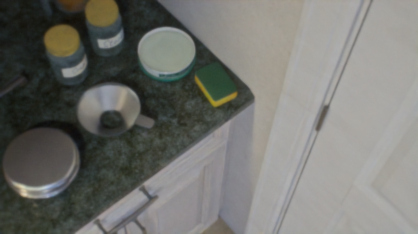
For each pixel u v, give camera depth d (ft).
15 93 4.359
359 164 3.857
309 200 4.787
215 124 4.344
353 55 3.252
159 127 4.263
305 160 4.451
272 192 5.159
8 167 3.782
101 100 4.217
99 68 4.515
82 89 4.406
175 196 5.145
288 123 4.179
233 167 5.759
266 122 4.605
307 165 4.456
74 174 3.869
